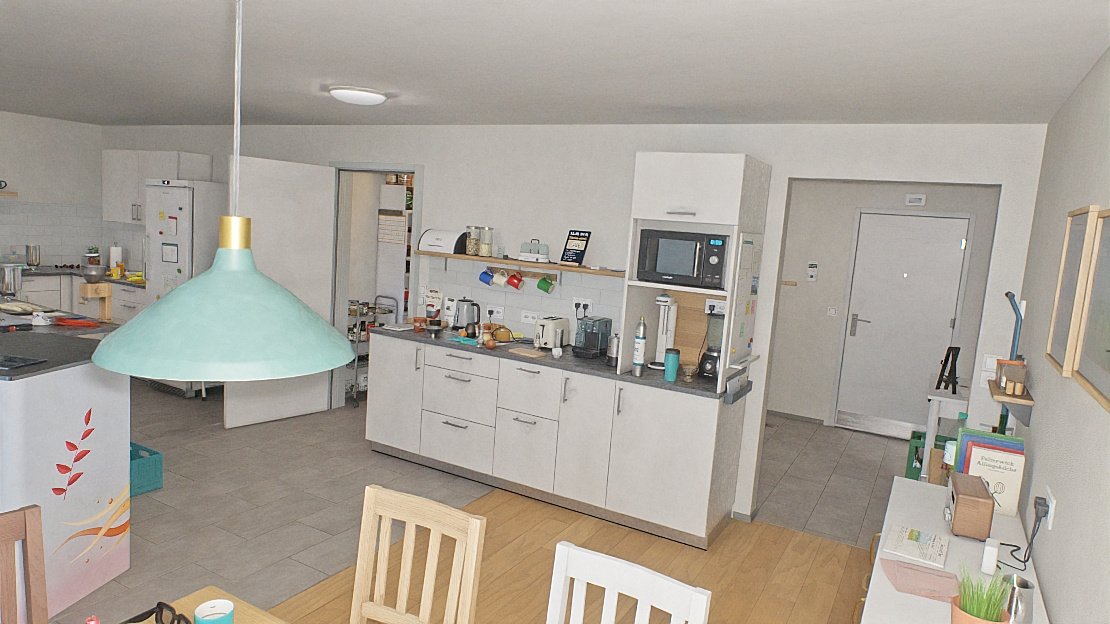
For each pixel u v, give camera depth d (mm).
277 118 5594
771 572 3670
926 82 2757
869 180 3859
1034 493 2301
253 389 5399
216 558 3393
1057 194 2749
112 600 2983
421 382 4694
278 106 4876
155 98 4938
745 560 3784
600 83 3251
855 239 6432
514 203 4959
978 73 2559
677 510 3853
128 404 3140
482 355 4430
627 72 2977
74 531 2903
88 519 2971
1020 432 2827
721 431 3816
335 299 5902
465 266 5200
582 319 4429
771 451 5745
